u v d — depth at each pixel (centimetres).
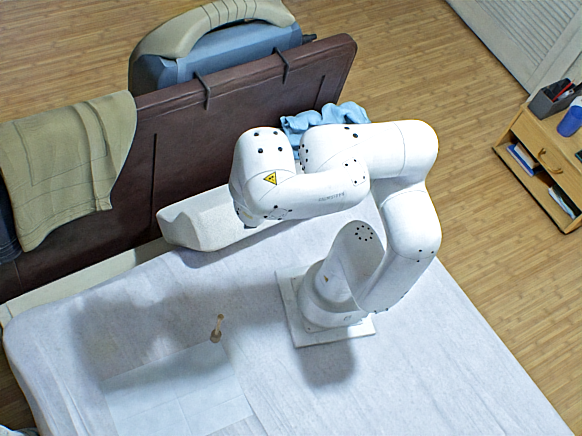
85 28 262.4
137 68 138.6
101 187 132.6
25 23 257.6
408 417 133.4
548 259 247.0
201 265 142.4
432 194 252.5
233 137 155.4
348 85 274.5
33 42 253.3
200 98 135.1
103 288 135.6
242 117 150.6
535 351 225.0
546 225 255.5
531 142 249.5
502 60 298.6
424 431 132.6
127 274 139.1
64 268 160.6
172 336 132.6
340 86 162.8
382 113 269.8
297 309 139.5
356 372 136.3
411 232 97.3
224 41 136.1
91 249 160.5
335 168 88.2
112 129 124.4
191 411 125.5
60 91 243.5
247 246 147.2
